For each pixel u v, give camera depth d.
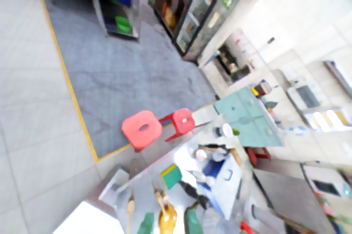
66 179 0.579
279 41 2.523
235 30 3.217
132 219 0.221
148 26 1.867
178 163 0.350
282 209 1.538
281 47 2.535
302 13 2.069
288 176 1.289
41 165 0.544
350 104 0.899
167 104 1.327
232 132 0.621
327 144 1.112
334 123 1.011
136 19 1.730
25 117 0.578
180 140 1.213
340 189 0.986
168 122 1.218
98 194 0.307
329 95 0.984
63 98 0.723
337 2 1.713
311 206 1.172
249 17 2.824
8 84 0.586
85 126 0.737
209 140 0.499
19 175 0.488
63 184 0.564
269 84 1.378
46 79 0.706
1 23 0.672
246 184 0.535
